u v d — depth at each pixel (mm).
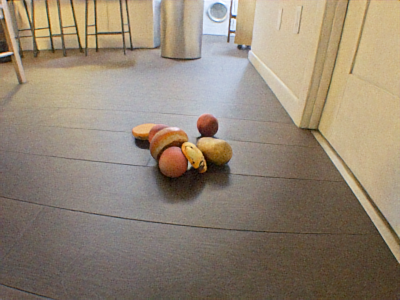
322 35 689
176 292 323
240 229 435
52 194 486
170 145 567
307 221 453
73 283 319
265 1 1587
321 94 774
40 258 348
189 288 329
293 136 792
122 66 1696
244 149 699
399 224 400
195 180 561
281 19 1170
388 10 463
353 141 601
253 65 1955
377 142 497
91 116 866
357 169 571
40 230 398
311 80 770
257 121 888
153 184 541
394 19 445
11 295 287
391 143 448
